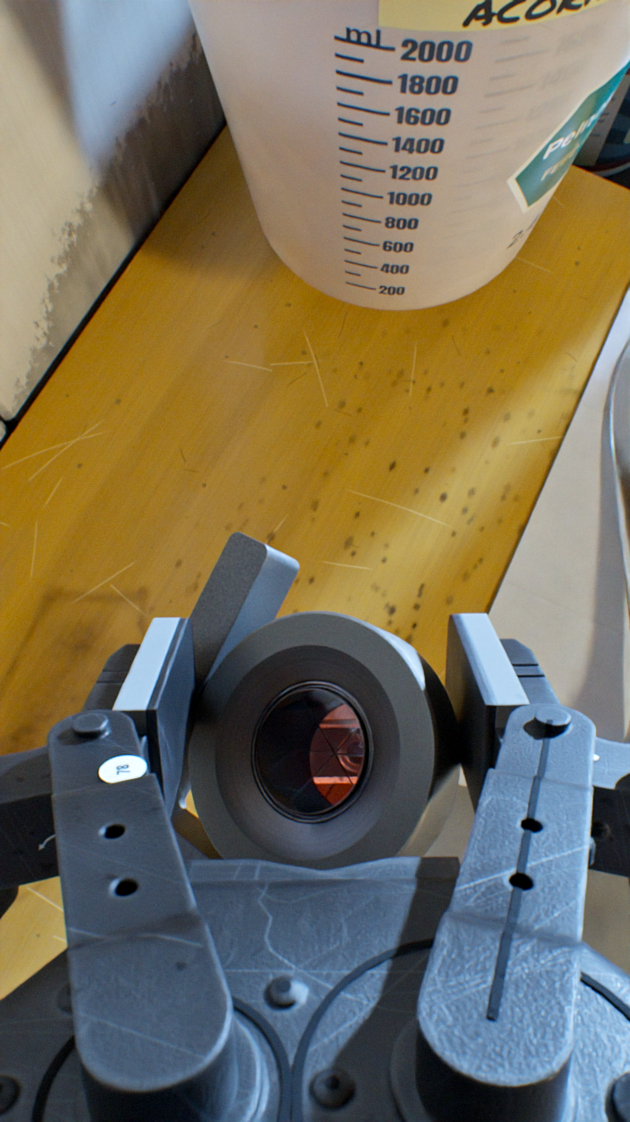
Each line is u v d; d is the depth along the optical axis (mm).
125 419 359
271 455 354
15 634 335
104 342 369
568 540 342
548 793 93
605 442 354
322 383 363
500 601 336
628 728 318
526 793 93
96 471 353
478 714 130
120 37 305
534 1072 58
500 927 72
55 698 328
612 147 468
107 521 347
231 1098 64
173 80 349
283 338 369
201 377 364
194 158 397
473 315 371
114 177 344
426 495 349
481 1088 58
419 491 349
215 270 378
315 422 358
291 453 355
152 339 369
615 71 229
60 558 343
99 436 357
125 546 344
